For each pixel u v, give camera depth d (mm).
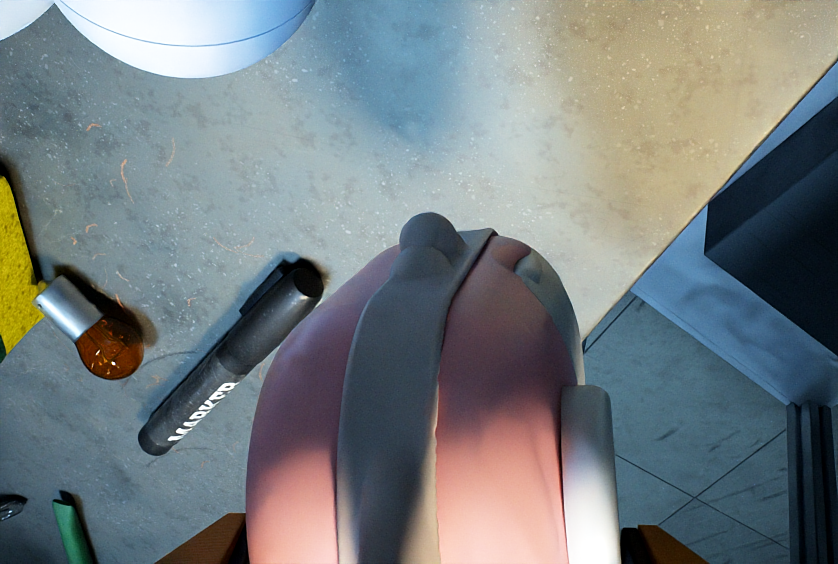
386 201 274
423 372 94
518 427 94
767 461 1471
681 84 224
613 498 97
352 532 90
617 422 1513
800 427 1164
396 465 89
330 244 291
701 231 1059
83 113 286
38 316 348
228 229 300
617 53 224
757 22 209
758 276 957
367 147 263
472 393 94
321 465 93
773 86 218
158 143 285
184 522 430
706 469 1523
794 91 217
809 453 1107
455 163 258
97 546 472
